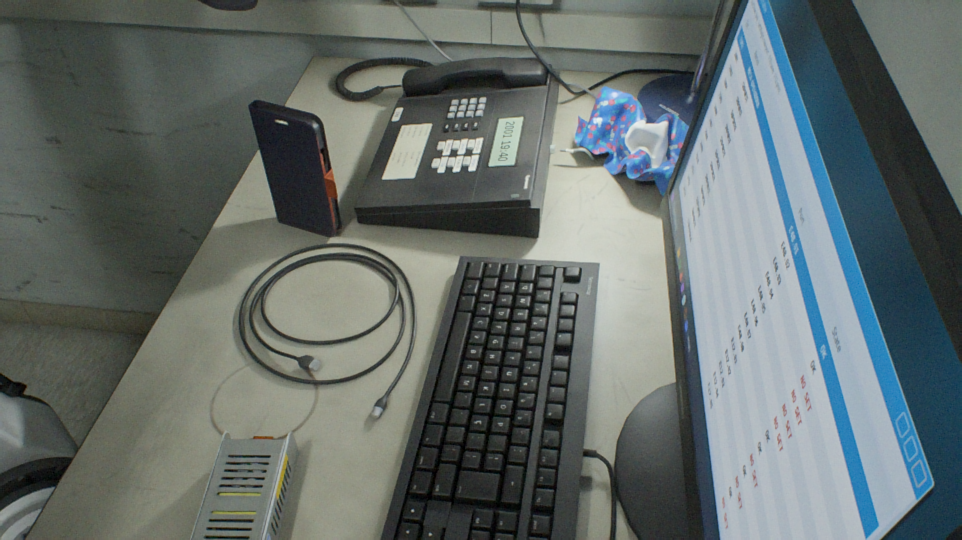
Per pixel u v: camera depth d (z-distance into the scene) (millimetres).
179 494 680
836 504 353
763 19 570
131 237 1602
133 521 662
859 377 350
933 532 281
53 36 1296
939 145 723
